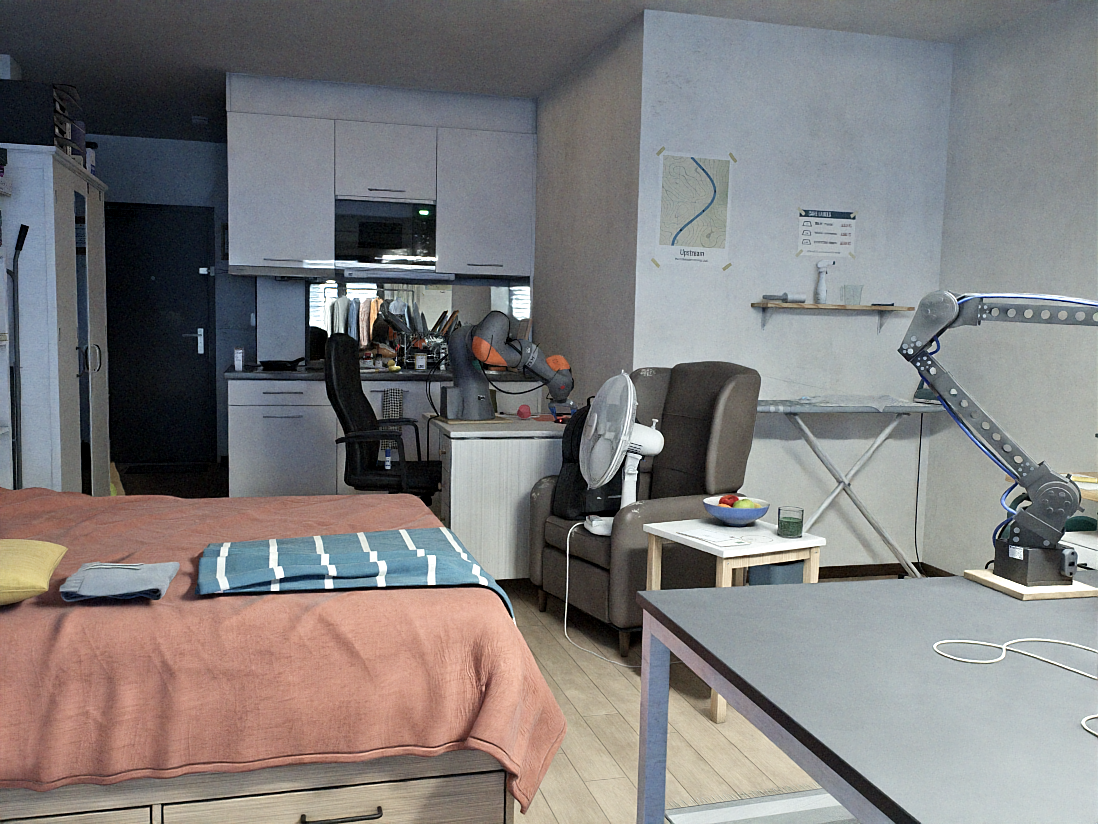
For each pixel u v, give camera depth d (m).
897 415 4.534
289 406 5.600
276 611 2.070
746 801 2.523
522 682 2.137
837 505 4.796
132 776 1.955
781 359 4.636
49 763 1.885
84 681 1.934
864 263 4.700
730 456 3.761
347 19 4.537
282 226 5.719
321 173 5.746
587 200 5.088
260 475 5.596
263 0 4.293
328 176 5.758
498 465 4.270
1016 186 4.312
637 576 3.558
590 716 3.060
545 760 2.213
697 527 3.282
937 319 1.779
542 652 3.642
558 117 5.604
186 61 5.360
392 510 3.142
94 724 1.928
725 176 4.467
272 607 2.082
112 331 7.801
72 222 4.504
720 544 3.017
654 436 3.714
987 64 4.485
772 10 4.271
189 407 8.011
